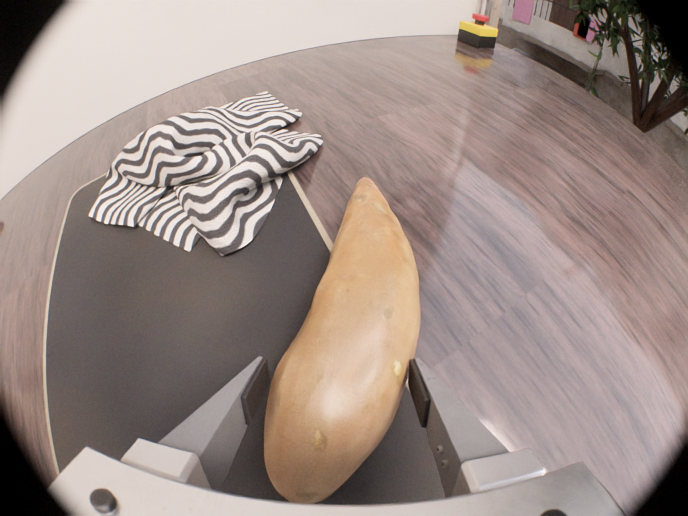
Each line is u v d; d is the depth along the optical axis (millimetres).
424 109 338
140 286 190
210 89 400
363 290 130
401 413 146
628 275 196
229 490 118
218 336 171
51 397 130
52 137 323
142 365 156
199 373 156
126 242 215
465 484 54
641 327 166
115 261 203
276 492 120
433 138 298
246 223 218
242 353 165
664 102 1892
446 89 381
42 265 204
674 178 308
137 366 155
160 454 56
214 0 343
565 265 204
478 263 206
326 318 123
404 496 119
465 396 152
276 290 190
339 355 113
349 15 483
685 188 296
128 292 187
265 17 414
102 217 226
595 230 226
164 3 299
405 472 127
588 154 306
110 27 271
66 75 273
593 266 203
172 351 163
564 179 268
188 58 398
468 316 182
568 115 373
